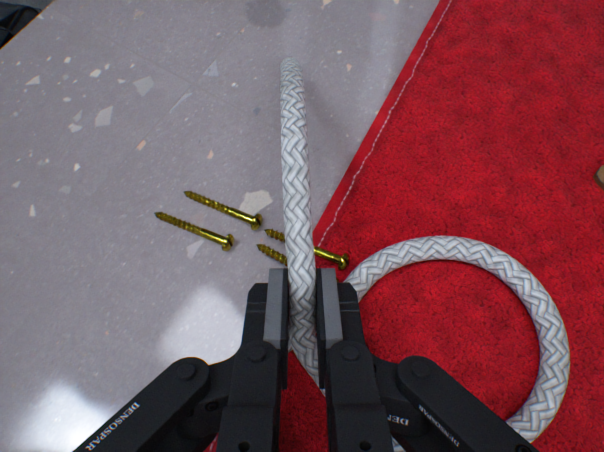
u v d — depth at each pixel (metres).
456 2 0.248
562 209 0.200
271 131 0.227
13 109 0.239
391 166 0.212
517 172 0.208
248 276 0.199
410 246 0.186
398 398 0.123
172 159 0.223
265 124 0.229
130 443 0.107
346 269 0.194
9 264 0.206
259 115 0.231
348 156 0.220
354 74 0.238
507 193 0.204
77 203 0.217
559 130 0.215
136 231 0.210
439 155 0.213
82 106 0.238
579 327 0.181
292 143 0.162
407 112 0.223
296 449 0.169
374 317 0.186
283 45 0.248
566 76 0.227
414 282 0.191
